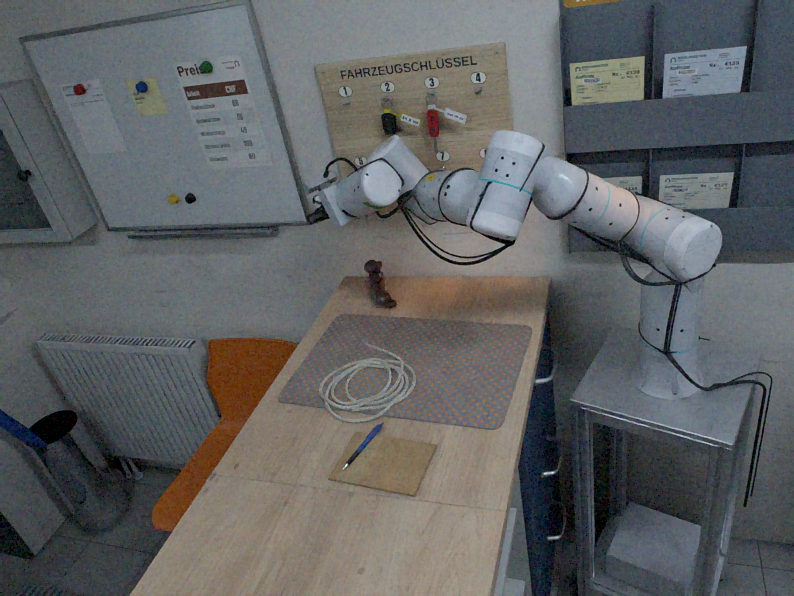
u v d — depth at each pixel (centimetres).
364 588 100.4
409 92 149.8
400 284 177.5
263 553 109.4
